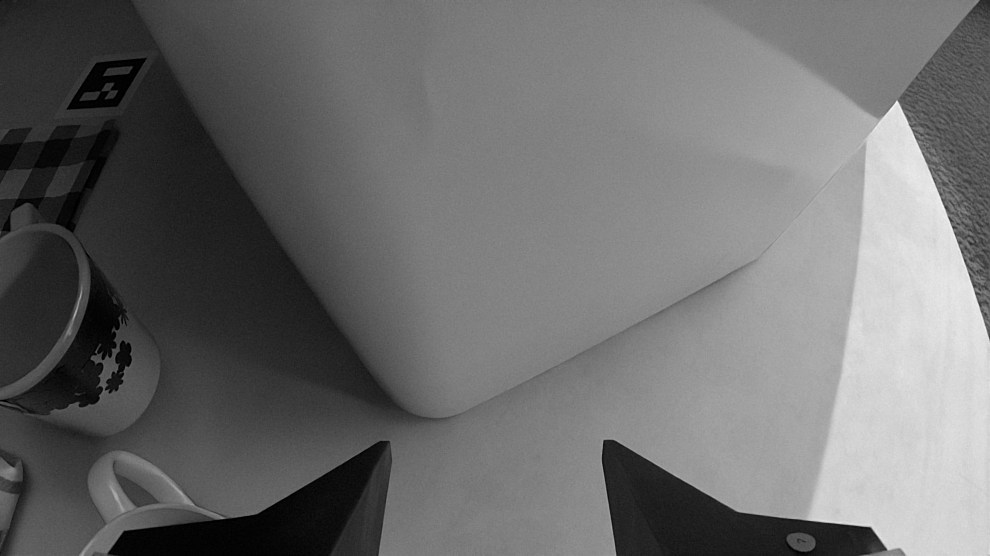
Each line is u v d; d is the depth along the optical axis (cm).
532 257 14.3
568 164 11.2
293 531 8.7
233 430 25.3
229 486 24.0
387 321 13.9
